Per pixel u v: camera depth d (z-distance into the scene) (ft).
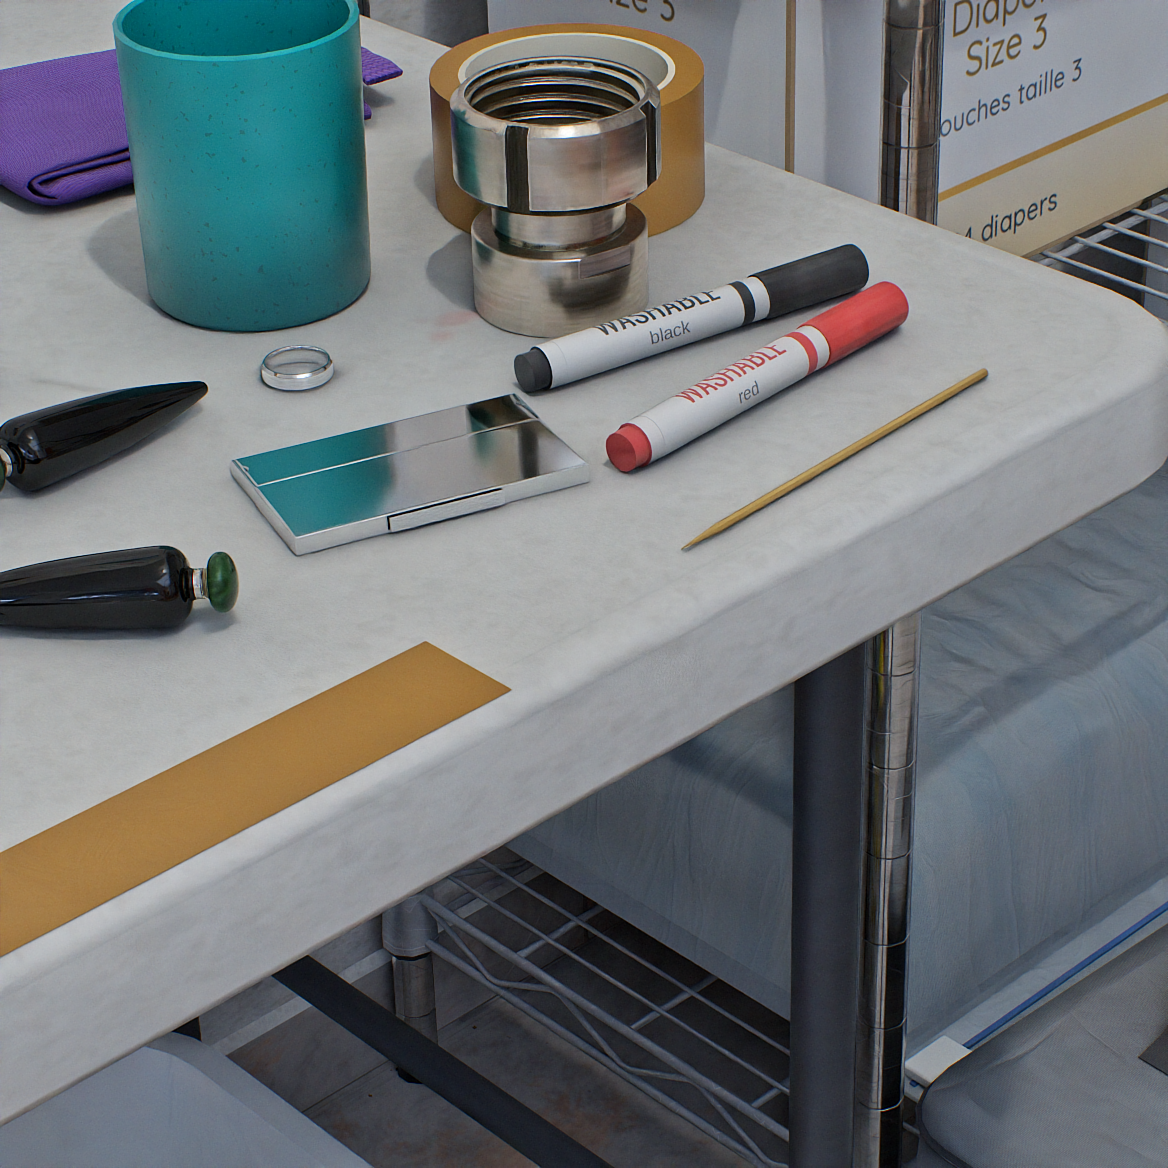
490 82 3.271
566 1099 5.845
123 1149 4.760
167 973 2.430
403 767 2.556
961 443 3.019
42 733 2.605
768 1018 6.045
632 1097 5.846
